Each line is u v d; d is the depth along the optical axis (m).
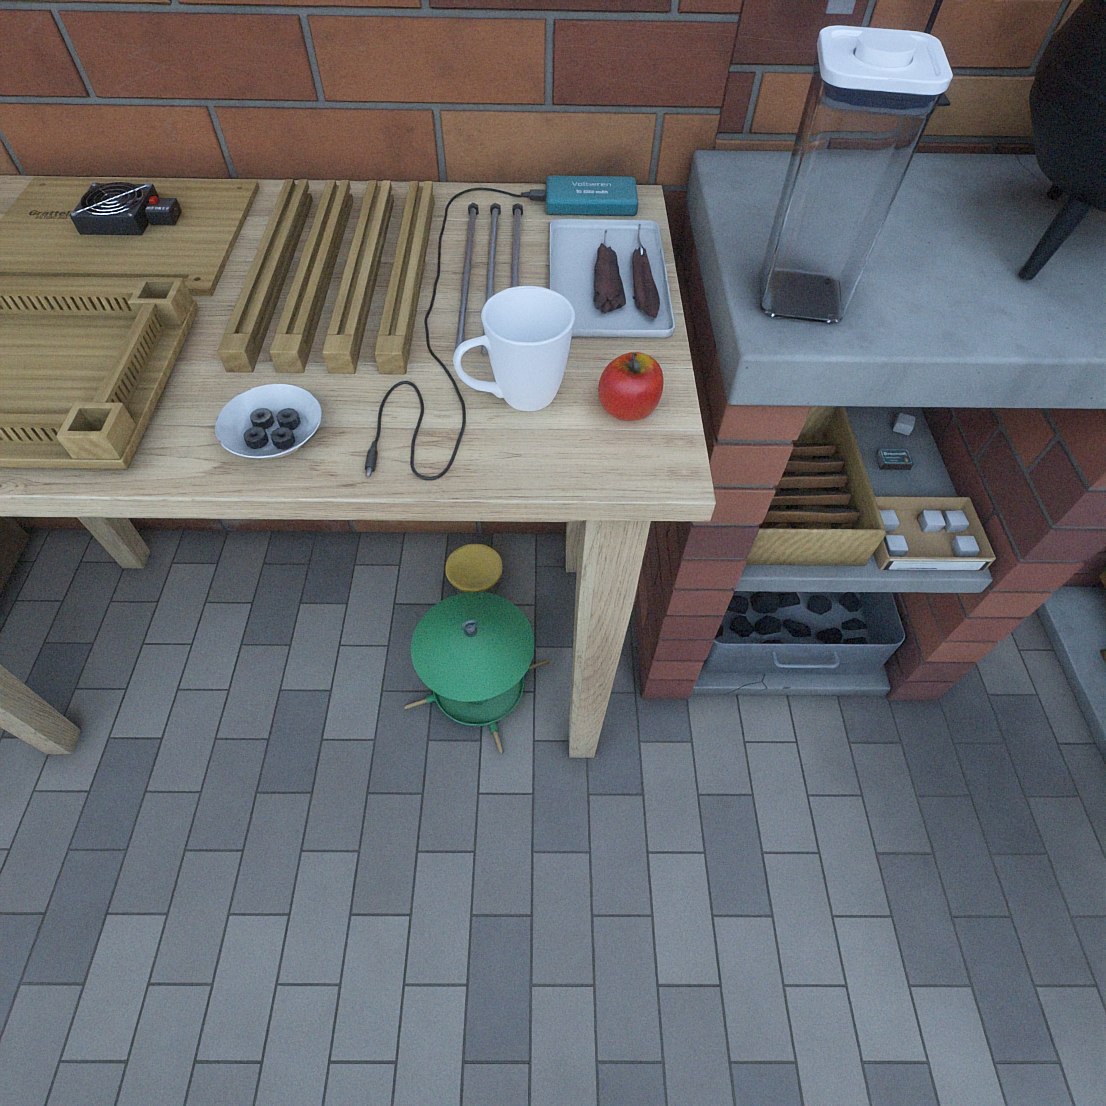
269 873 1.295
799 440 1.312
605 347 0.835
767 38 0.901
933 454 1.307
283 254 0.891
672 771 1.413
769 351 0.758
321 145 1.005
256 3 0.871
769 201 0.927
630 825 1.353
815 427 1.303
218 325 0.847
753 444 0.892
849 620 1.544
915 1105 1.117
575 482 0.717
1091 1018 1.186
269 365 0.809
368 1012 1.177
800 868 1.314
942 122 0.981
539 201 1.013
